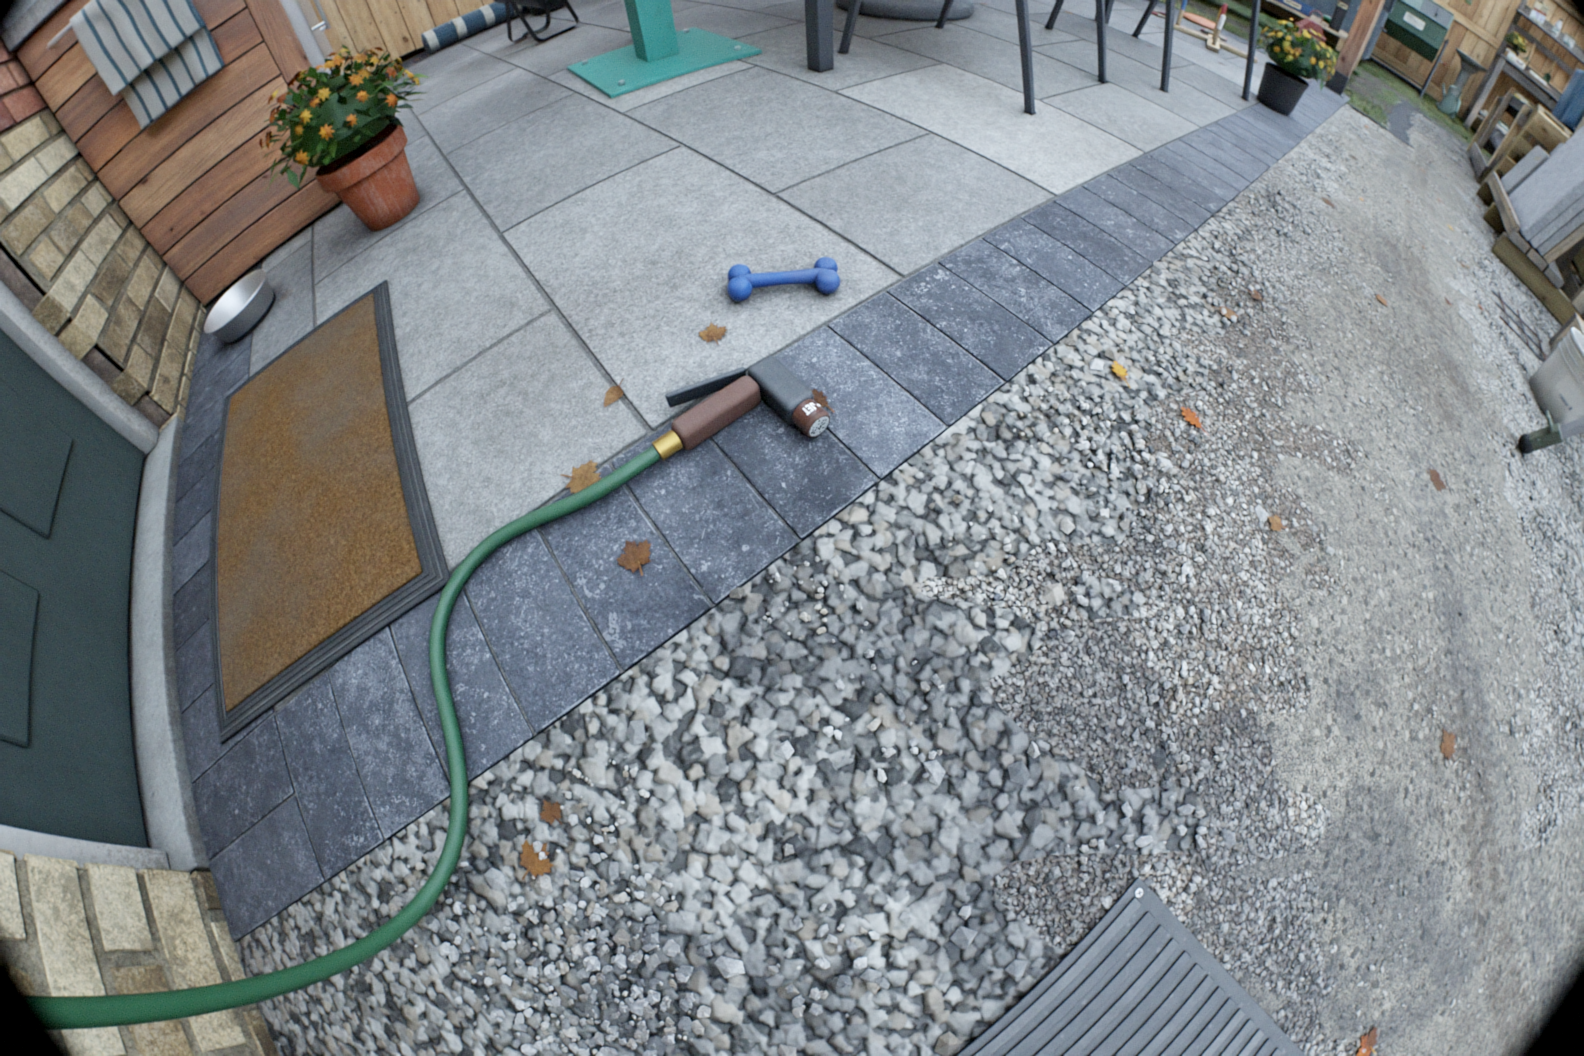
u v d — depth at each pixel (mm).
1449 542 453
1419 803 314
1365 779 345
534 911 365
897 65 1156
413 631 493
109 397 545
